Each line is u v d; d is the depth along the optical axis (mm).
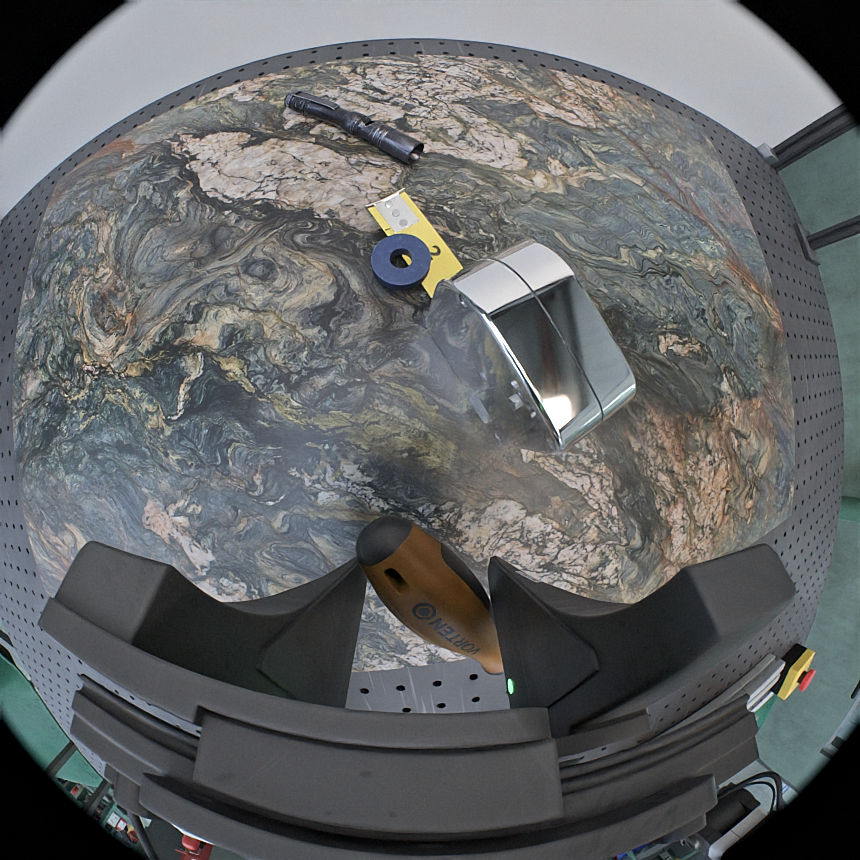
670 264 219
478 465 202
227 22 112
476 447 202
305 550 192
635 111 222
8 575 147
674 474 218
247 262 187
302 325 192
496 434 197
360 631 195
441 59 200
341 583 99
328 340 193
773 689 241
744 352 229
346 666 98
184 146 178
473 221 202
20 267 152
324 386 193
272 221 189
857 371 674
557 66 214
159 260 179
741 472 228
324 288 193
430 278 188
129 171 171
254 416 189
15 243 147
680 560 220
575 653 54
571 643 57
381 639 196
